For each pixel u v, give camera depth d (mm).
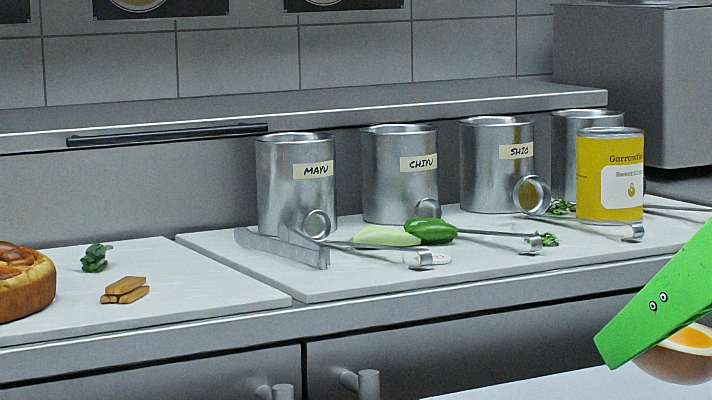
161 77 2136
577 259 1643
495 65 2401
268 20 2202
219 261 1701
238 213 1890
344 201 1960
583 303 1645
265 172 1791
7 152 1737
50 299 1454
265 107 1974
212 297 1483
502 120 2002
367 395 1462
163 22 2126
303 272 1592
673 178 2184
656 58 2141
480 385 1595
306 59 2240
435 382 1568
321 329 1492
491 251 1683
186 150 1845
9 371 1346
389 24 2299
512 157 1914
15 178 1749
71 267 1645
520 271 1609
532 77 2438
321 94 2147
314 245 1643
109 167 1801
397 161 1843
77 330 1381
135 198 1822
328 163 1795
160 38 2127
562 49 2350
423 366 1558
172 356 1419
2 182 1742
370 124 1960
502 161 1912
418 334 1549
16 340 1355
